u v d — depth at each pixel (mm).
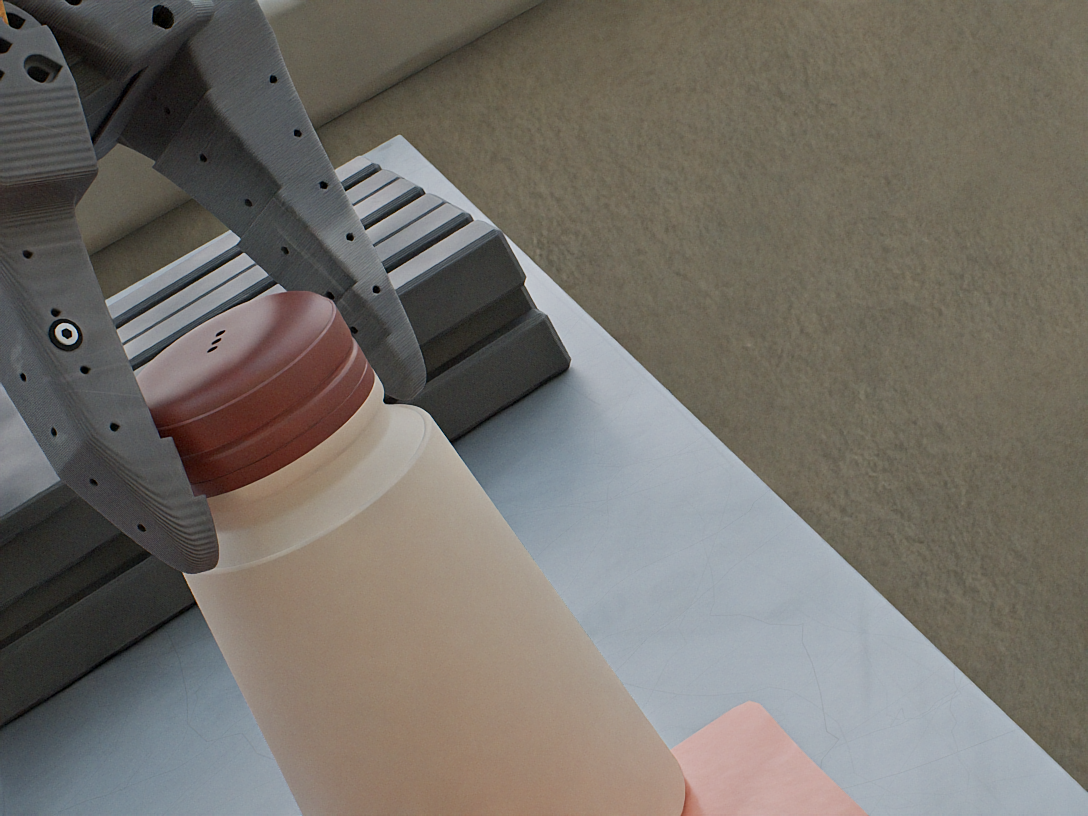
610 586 571
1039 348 1130
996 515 1145
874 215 1091
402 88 1018
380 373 470
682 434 620
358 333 470
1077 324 1133
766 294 1086
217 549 431
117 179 974
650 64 1045
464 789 451
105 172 972
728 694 512
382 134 1020
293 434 435
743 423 1097
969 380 1124
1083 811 433
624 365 668
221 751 584
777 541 556
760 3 1053
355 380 444
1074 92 1104
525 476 638
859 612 517
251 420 433
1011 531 1149
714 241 1073
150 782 586
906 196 1093
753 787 479
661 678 528
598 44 1037
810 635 518
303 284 473
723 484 589
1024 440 1140
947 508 1137
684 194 1064
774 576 544
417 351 470
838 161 1080
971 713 471
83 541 641
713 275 1076
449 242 671
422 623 444
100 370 429
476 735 450
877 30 1071
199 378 436
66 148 430
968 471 1135
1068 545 1160
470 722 450
